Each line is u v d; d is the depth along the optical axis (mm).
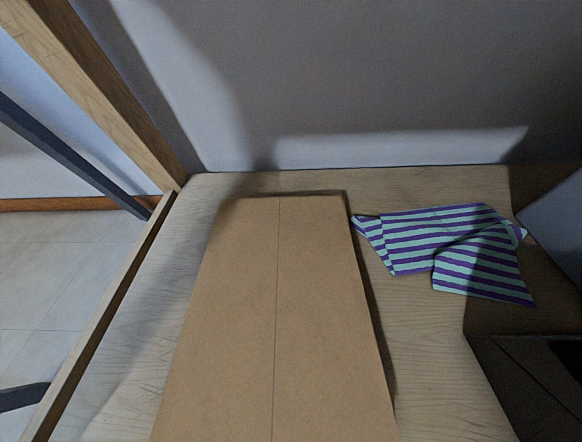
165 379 259
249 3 284
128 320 308
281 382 220
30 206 757
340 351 234
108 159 550
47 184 652
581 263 292
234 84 377
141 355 278
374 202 432
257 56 338
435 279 315
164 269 360
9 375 449
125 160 552
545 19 292
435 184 456
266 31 310
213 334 253
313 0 280
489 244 332
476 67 346
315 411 203
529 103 398
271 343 243
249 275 301
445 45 321
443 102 399
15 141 503
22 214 782
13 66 358
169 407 212
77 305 540
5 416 405
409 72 355
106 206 747
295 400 210
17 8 222
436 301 299
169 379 227
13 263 639
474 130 452
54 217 761
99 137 487
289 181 493
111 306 331
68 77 282
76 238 689
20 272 616
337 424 197
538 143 479
